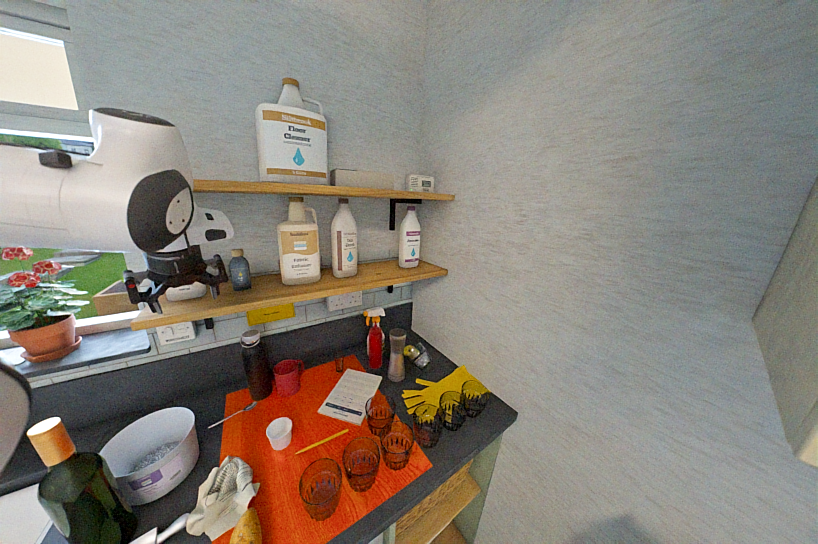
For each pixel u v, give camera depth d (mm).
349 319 996
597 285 512
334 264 775
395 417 695
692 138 366
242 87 624
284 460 554
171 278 364
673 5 360
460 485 878
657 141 403
